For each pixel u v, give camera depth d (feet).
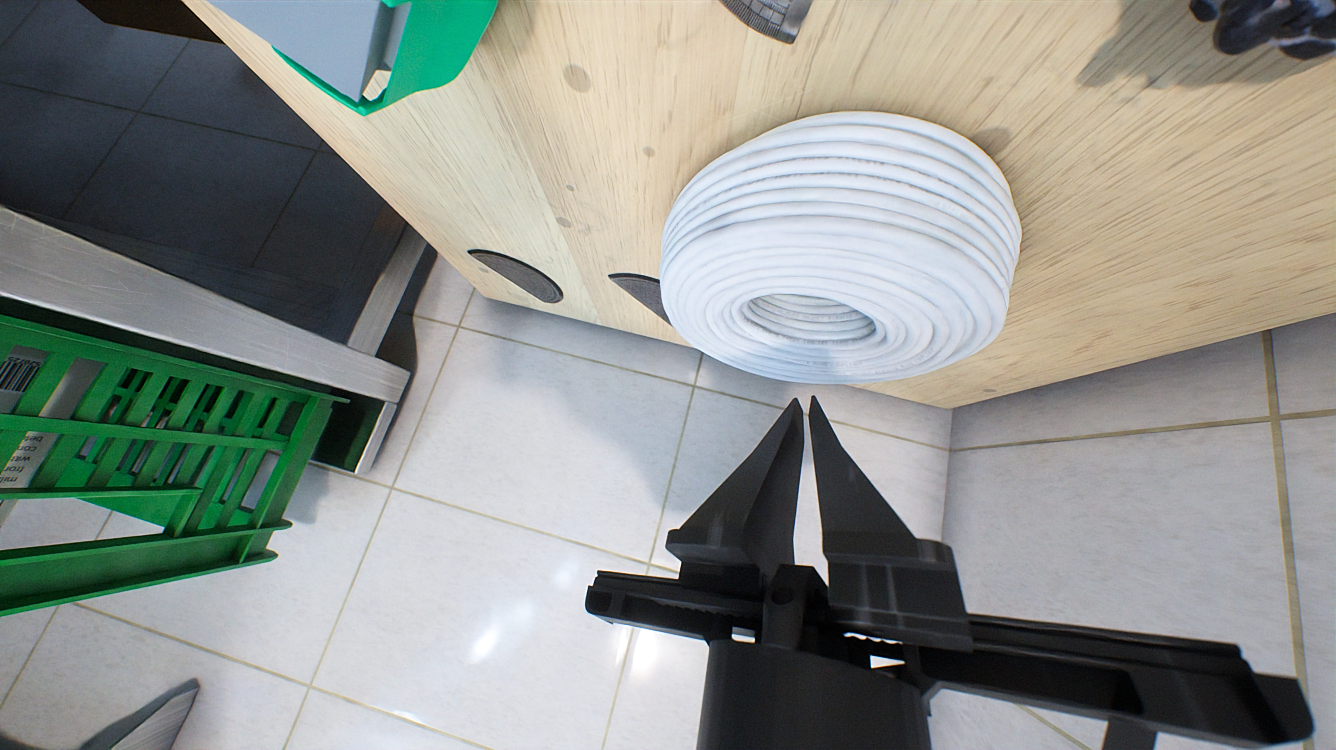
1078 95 0.410
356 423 1.387
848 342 0.740
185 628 1.342
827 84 0.464
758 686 0.306
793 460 0.521
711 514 0.423
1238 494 0.674
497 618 1.324
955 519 1.304
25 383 0.760
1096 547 0.869
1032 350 0.892
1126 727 0.269
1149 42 0.357
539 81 0.562
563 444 1.461
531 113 0.621
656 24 0.451
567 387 1.513
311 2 0.336
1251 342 0.705
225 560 1.105
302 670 1.302
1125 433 0.869
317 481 1.452
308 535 1.406
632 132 0.604
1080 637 0.296
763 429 1.454
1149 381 0.848
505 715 1.255
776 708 0.292
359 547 1.391
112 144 1.863
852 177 0.451
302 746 1.250
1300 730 0.217
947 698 1.157
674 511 1.392
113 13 1.485
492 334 1.575
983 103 0.440
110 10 1.475
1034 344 0.867
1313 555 0.582
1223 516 0.685
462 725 1.252
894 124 0.451
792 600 0.350
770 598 0.348
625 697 1.259
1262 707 0.232
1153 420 0.823
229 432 1.307
